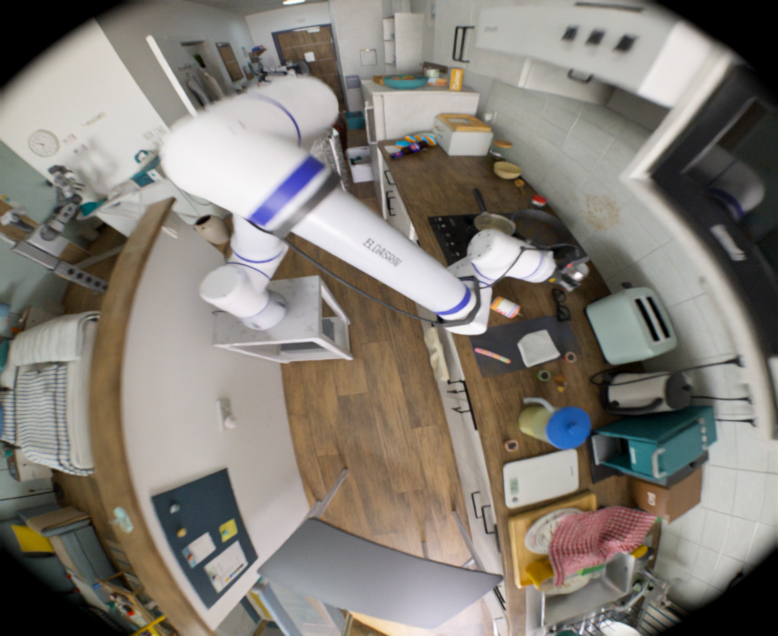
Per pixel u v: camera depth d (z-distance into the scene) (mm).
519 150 892
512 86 658
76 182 936
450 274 446
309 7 1209
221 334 882
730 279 165
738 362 197
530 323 681
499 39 198
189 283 831
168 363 652
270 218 252
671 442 307
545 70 306
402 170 998
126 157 1076
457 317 518
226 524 541
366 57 1896
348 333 1515
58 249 890
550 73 313
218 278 654
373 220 312
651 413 479
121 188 1211
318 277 965
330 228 290
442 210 875
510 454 542
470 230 824
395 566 504
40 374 937
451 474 1245
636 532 322
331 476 1259
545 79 336
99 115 615
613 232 625
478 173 985
